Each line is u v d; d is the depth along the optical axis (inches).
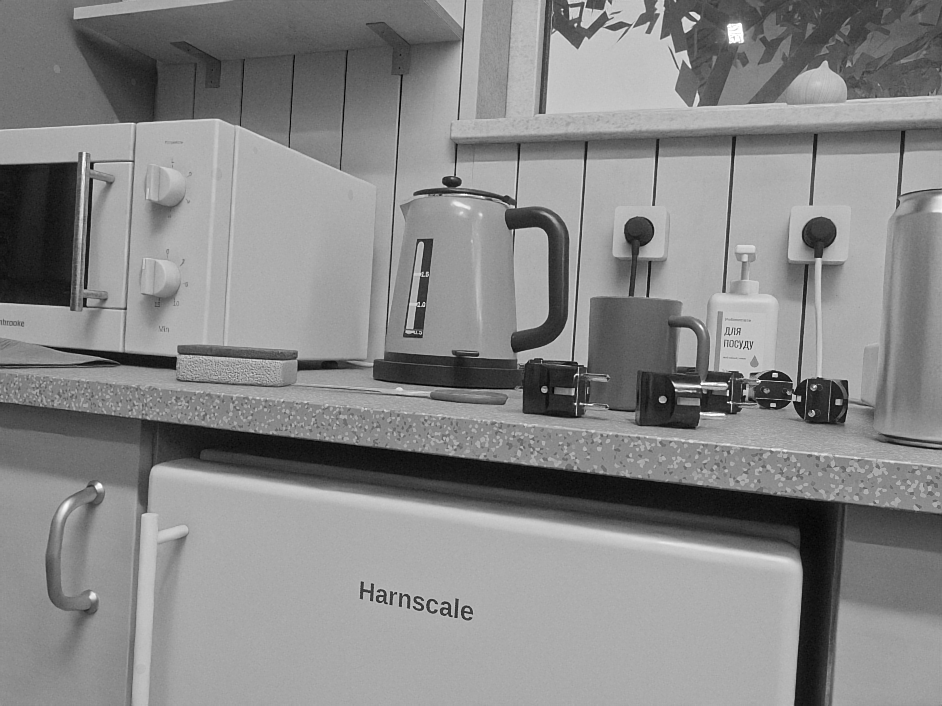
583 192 43.88
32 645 27.74
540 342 34.38
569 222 43.96
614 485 25.25
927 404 19.69
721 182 41.06
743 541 19.32
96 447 26.73
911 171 37.95
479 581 21.02
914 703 17.94
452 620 21.30
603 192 43.30
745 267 35.61
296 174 37.48
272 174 35.71
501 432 20.25
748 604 18.60
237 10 43.93
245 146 33.80
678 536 19.55
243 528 23.75
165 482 24.82
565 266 34.08
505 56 50.07
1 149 36.48
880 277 38.43
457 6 46.51
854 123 37.81
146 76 53.46
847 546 18.45
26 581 27.86
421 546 21.64
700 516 21.48
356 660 22.34
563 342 44.05
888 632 18.14
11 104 44.28
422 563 21.62
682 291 41.74
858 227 38.80
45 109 46.33
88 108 49.18
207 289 32.26
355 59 48.90
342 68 49.27
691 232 41.59
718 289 41.09
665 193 42.08
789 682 18.38
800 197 39.69
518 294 45.01
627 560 19.62
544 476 26.14
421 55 47.33
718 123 40.00
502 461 20.25
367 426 21.64
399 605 21.84
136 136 33.63
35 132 35.72
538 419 21.23
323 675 22.72
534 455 19.93
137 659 22.98
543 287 44.48
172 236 32.88
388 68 48.08
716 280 41.12
